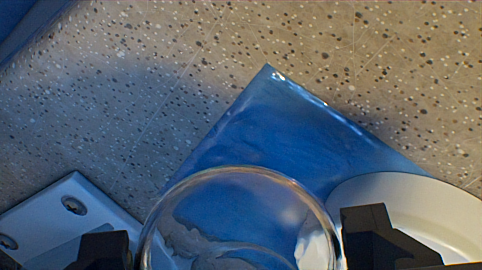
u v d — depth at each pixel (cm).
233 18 38.8
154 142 47.9
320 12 36.5
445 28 34.5
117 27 42.3
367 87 38.5
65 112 49.3
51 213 56.6
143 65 43.6
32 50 47.1
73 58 45.5
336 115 40.6
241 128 44.0
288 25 37.8
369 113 39.6
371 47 36.8
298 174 44.8
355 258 28.9
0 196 59.6
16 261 66.0
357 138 41.1
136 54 43.2
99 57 44.5
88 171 52.8
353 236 28.5
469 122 37.6
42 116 50.5
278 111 42.0
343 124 40.8
